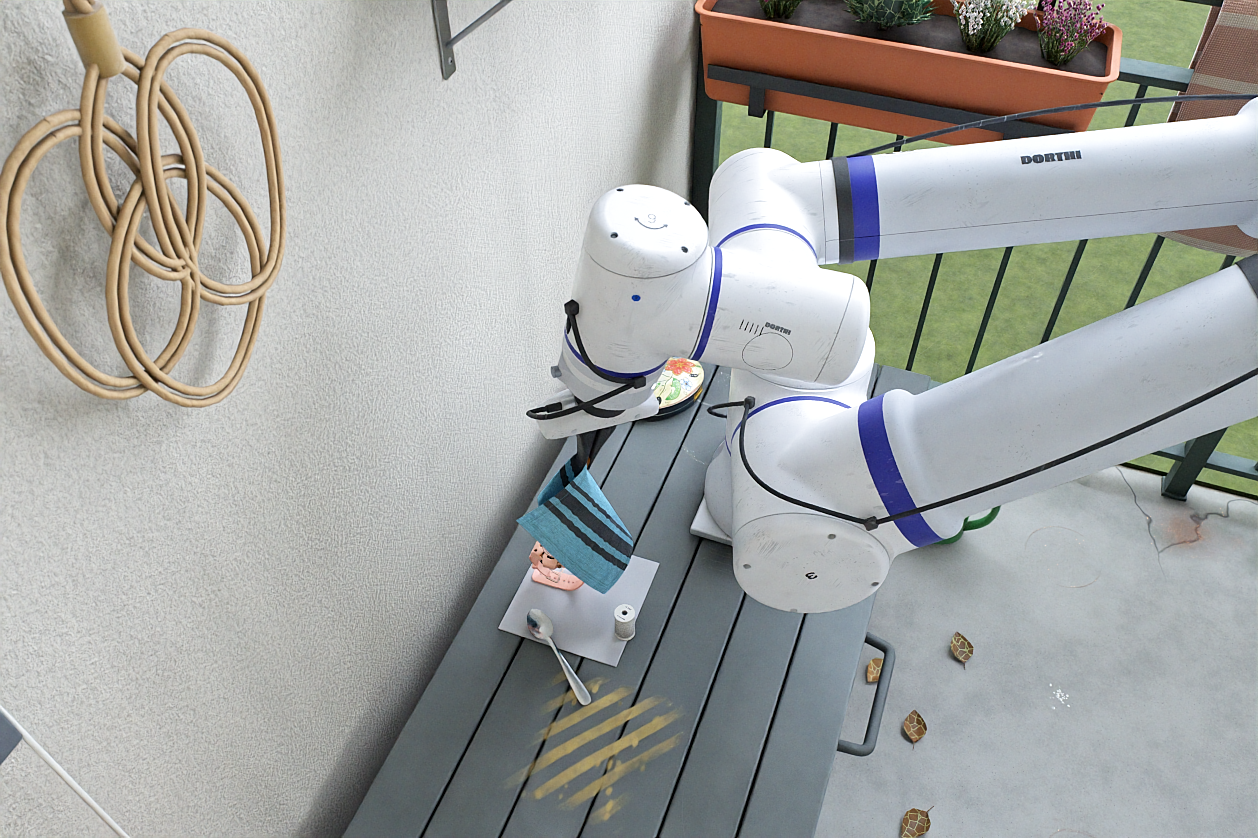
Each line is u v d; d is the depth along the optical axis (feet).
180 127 2.005
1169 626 6.023
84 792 2.255
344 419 3.133
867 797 5.330
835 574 3.332
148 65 1.898
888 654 3.986
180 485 2.472
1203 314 2.770
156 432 2.342
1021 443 2.995
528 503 5.017
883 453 3.151
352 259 2.940
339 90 2.665
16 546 2.033
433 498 3.922
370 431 3.310
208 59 2.187
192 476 2.507
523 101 3.754
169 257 2.076
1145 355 2.826
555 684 3.837
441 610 4.298
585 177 4.582
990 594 6.188
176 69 2.107
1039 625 6.036
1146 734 5.556
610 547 3.805
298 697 3.311
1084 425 2.913
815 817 3.484
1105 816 5.246
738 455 3.578
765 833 3.448
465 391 3.945
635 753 3.647
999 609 6.115
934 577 6.276
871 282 6.438
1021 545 6.438
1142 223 2.981
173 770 2.748
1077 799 5.310
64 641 2.230
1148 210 2.940
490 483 4.456
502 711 3.762
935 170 3.005
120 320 2.026
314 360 2.890
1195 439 6.322
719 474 4.226
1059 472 3.022
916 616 6.086
